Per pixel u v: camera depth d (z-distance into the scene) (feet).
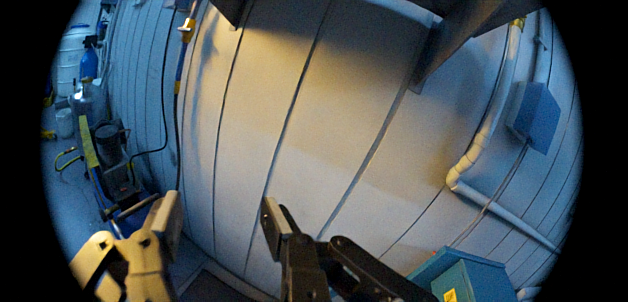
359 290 0.179
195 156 1.711
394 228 1.228
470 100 0.811
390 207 1.189
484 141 0.691
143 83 1.809
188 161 1.792
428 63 0.768
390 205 1.185
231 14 1.037
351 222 1.328
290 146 1.293
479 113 0.806
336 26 0.952
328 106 1.125
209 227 2.104
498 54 0.627
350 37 0.951
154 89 1.717
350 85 1.044
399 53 0.891
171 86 1.568
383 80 0.972
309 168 1.297
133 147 2.551
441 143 0.955
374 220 1.260
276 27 1.061
